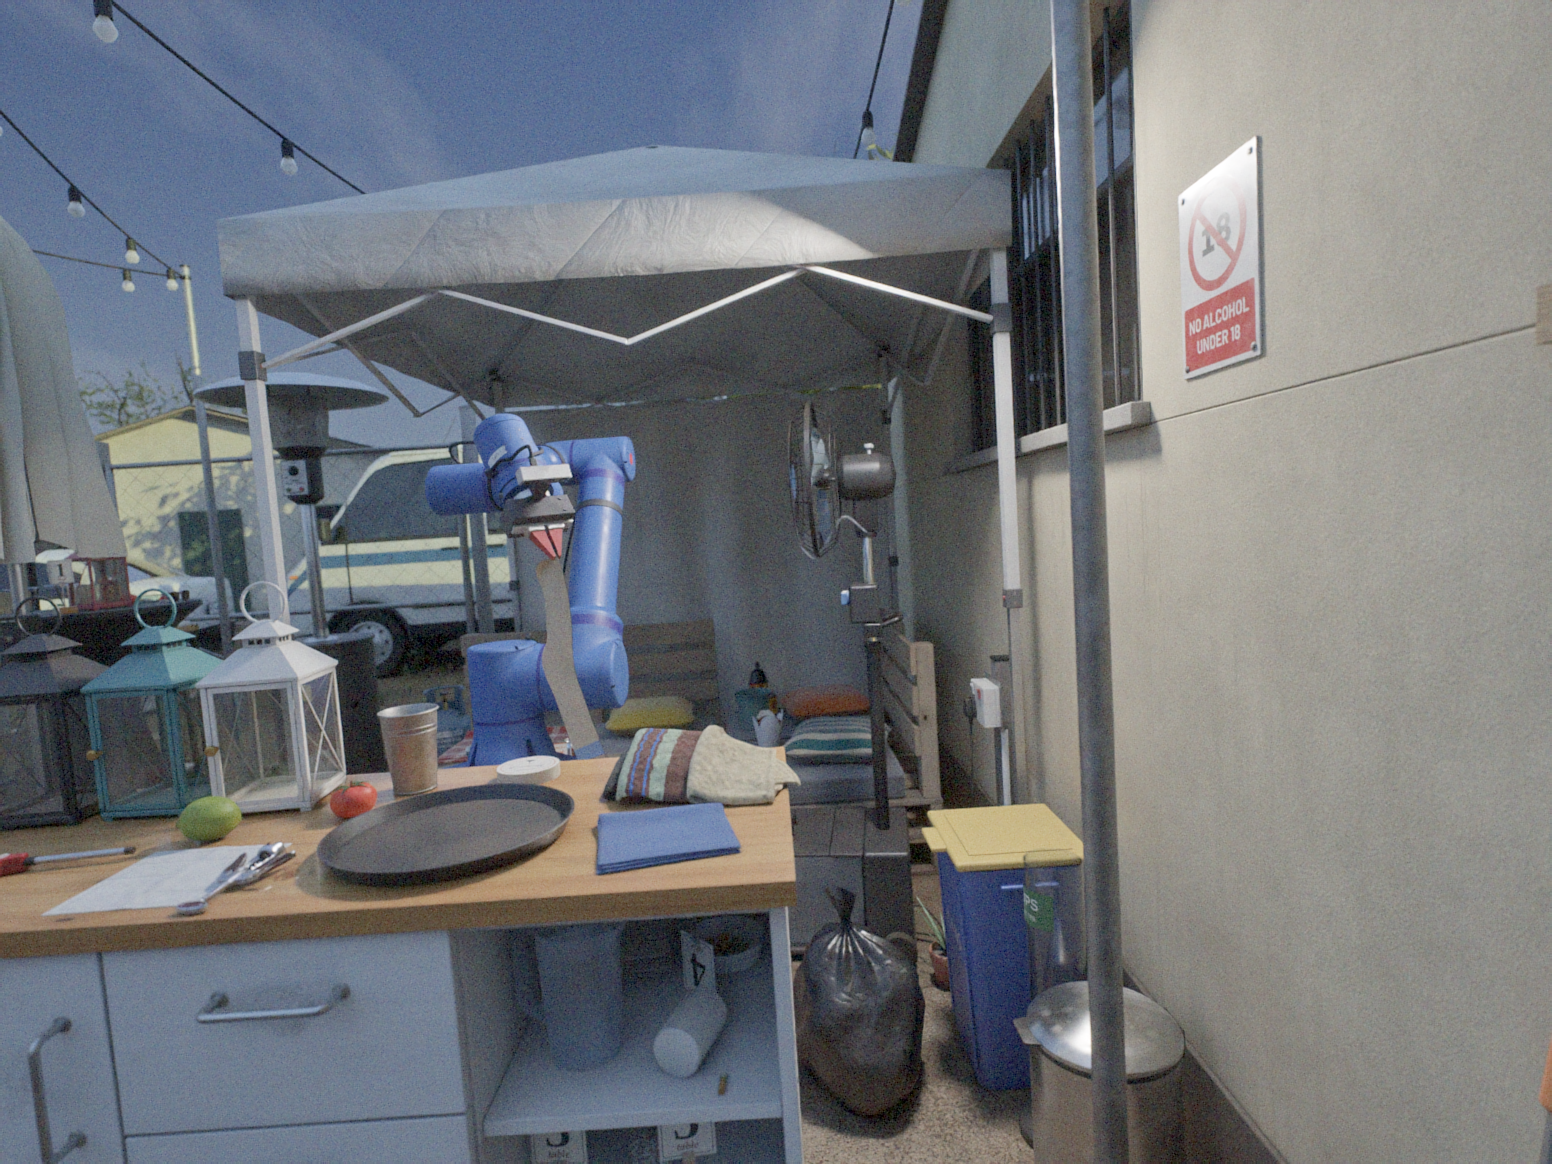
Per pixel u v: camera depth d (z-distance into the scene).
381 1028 0.877
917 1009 1.789
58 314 2.554
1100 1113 1.062
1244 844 1.264
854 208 2.024
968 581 2.903
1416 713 0.907
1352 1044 1.047
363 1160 0.888
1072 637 1.932
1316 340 1.029
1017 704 2.135
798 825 2.560
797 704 3.606
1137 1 1.428
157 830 1.146
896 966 1.784
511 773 1.244
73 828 1.178
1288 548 1.111
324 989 0.874
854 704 3.599
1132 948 1.705
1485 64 0.773
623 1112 0.920
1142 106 1.434
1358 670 0.993
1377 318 0.927
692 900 0.859
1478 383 0.802
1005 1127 1.680
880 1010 1.731
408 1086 0.882
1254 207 1.131
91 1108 0.881
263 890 0.919
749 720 3.578
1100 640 1.009
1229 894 1.316
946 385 3.046
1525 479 0.760
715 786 1.109
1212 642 1.318
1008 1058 1.775
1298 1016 1.156
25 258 2.513
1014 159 2.343
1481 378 0.799
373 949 0.871
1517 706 0.783
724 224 2.023
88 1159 0.885
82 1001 0.873
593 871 0.913
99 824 1.189
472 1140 0.898
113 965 0.870
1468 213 0.801
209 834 1.074
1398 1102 0.972
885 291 2.060
